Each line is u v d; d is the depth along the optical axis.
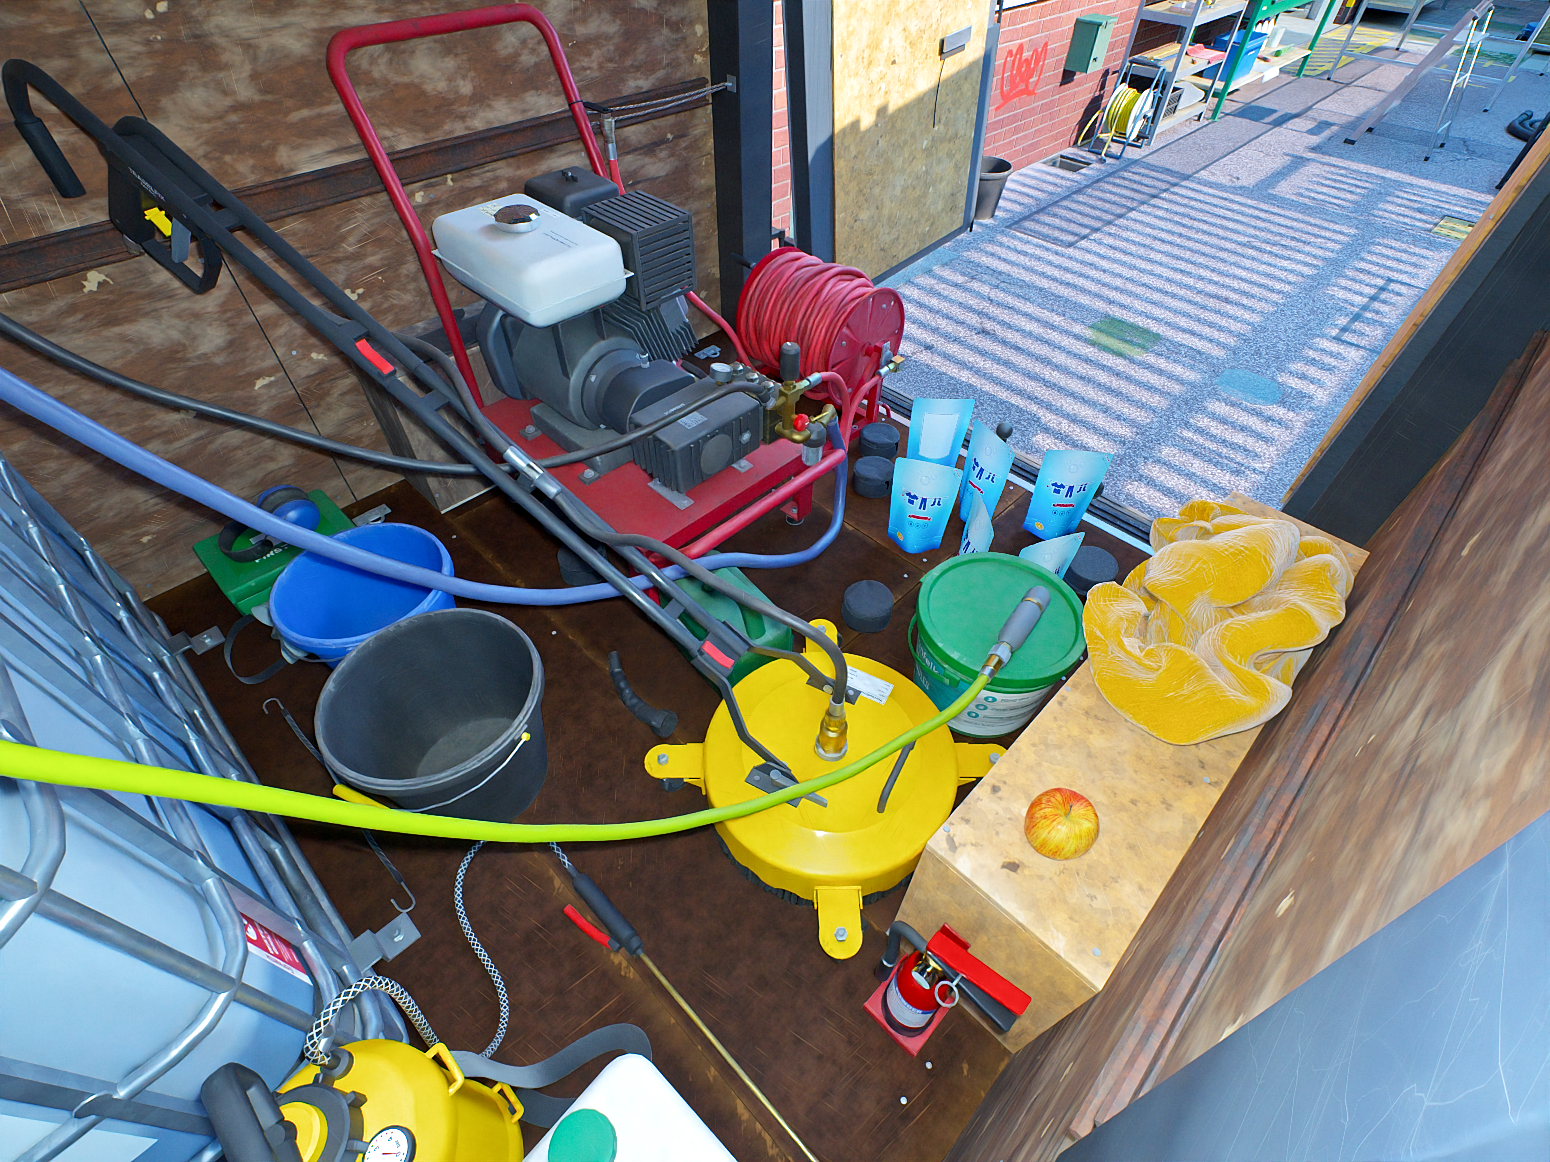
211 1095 0.554
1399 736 0.429
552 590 1.549
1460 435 1.127
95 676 0.903
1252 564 0.914
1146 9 4.873
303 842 1.176
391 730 1.193
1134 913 0.785
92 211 1.150
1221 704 0.854
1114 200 4.564
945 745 1.153
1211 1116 0.203
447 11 1.343
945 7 2.025
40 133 1.010
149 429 1.358
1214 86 5.522
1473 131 5.620
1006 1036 0.977
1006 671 1.148
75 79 1.065
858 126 2.040
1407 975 0.144
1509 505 0.562
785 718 1.171
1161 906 0.742
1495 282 1.022
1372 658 0.612
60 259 1.151
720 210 2.025
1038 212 4.416
